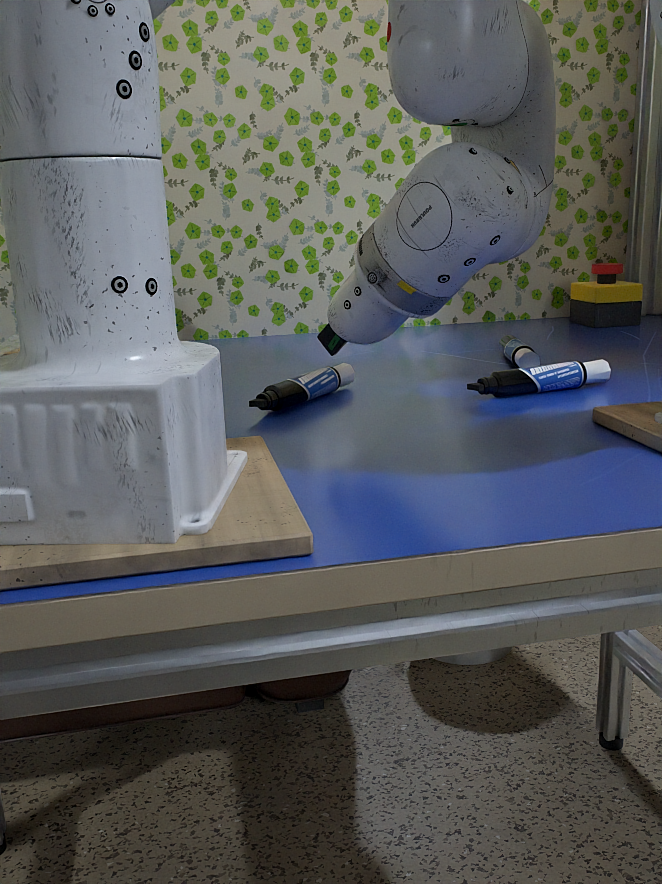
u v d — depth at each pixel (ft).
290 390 2.241
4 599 1.176
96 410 1.197
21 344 1.365
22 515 1.238
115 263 1.287
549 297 3.890
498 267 3.800
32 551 1.240
